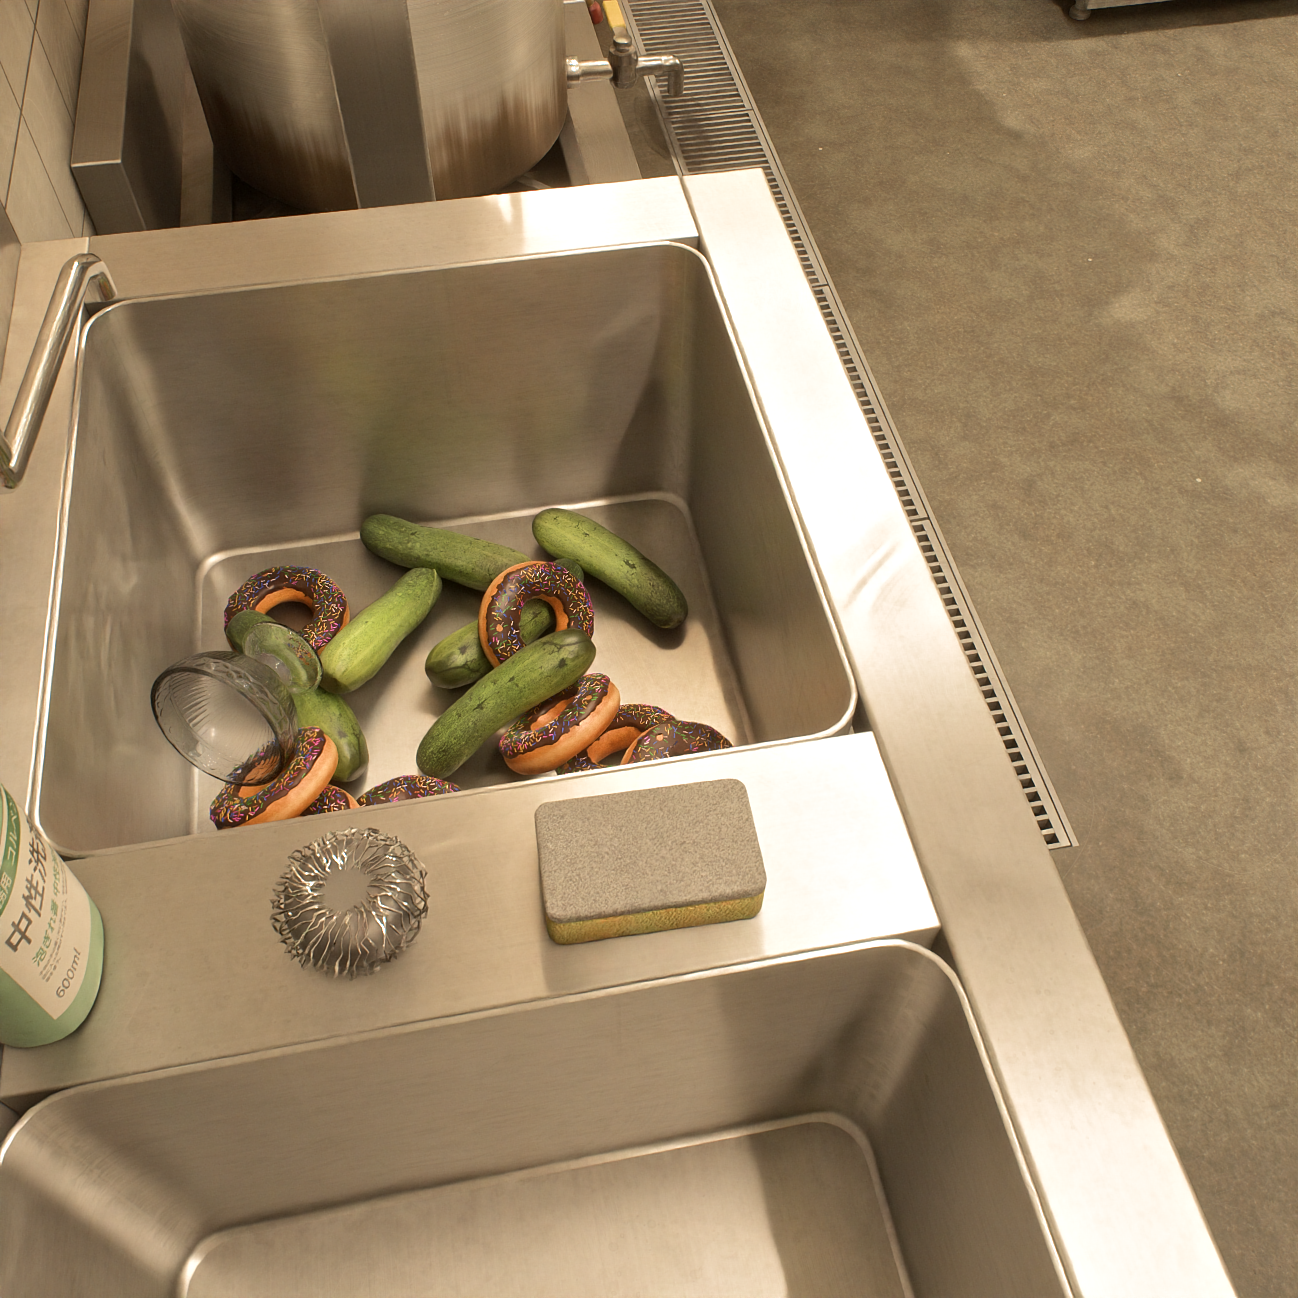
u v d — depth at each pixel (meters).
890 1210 0.825
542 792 0.691
